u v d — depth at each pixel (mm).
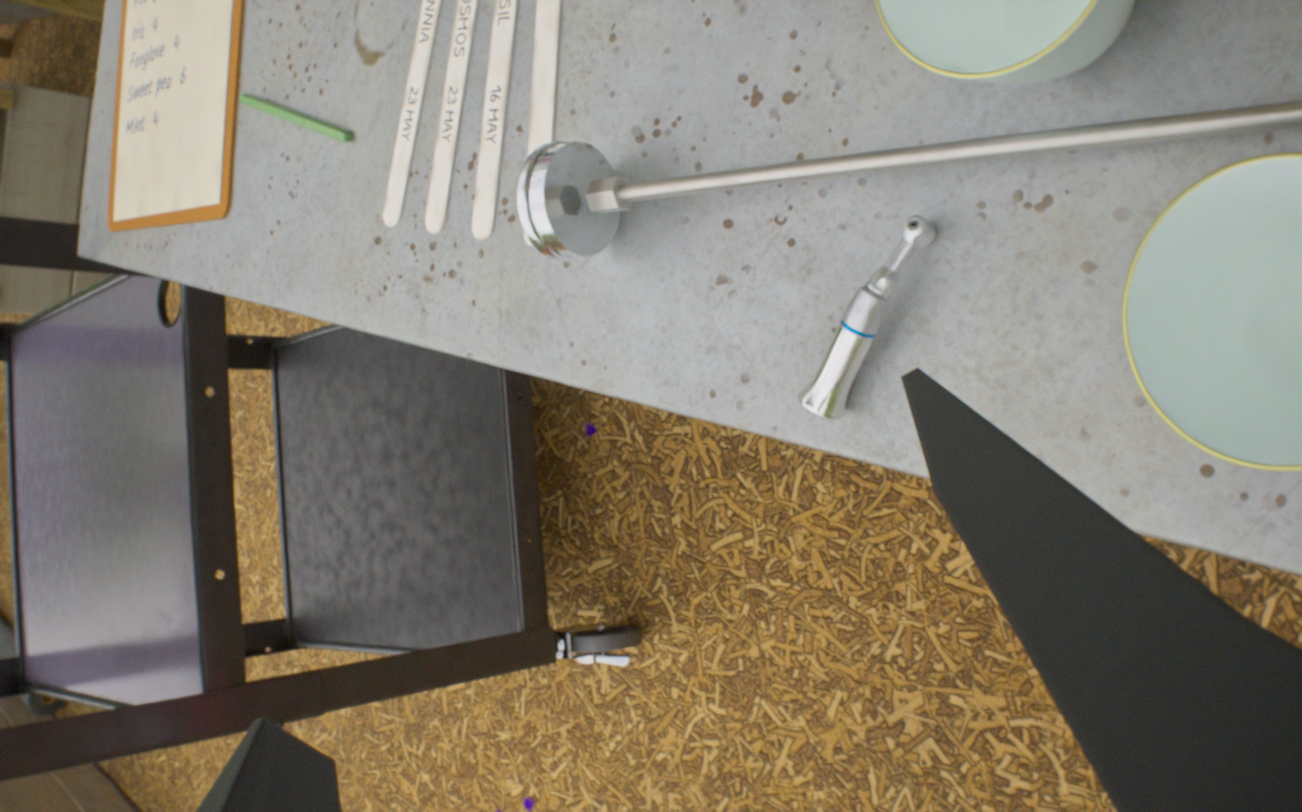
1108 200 372
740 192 480
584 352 543
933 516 1348
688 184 463
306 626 1949
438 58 626
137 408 1340
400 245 647
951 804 1320
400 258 647
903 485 1377
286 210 737
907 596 1370
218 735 1195
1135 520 365
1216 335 328
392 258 652
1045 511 63
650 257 515
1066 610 57
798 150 460
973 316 406
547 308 561
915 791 1354
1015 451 69
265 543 2427
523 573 1561
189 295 1239
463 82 608
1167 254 306
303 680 1281
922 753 1349
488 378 1614
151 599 1309
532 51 572
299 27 732
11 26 3750
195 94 827
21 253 1101
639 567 1673
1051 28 377
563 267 553
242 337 1963
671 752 1624
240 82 787
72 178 2680
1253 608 1096
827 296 450
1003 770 1277
